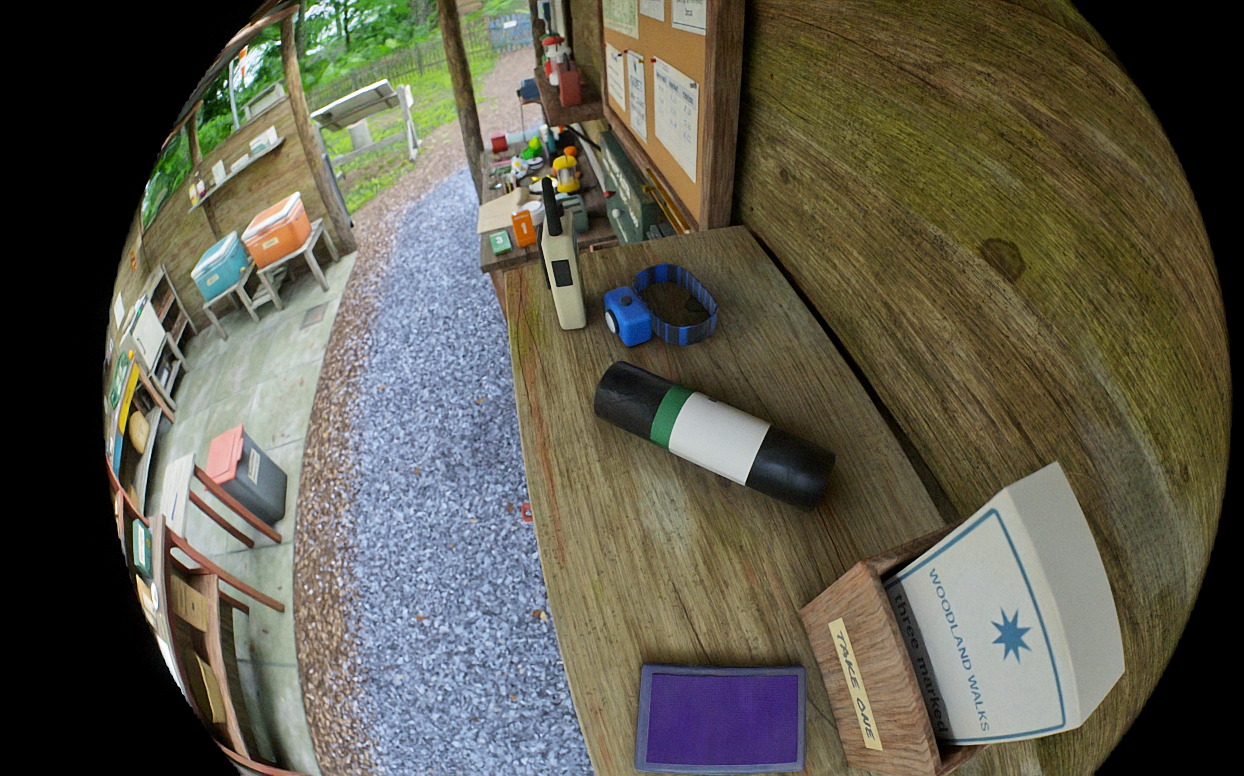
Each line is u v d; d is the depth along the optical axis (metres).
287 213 2.218
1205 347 0.082
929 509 0.336
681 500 0.349
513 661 1.443
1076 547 0.107
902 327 0.363
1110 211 0.138
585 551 0.325
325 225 2.827
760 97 0.453
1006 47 0.154
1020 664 0.109
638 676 0.271
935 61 0.218
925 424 0.357
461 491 1.860
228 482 1.358
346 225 2.925
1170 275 0.104
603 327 0.464
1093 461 0.193
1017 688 0.108
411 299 2.668
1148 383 0.137
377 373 2.281
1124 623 0.147
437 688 1.345
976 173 0.229
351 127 4.490
